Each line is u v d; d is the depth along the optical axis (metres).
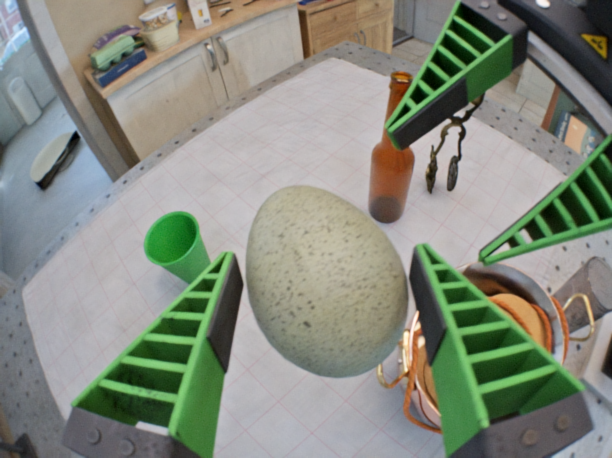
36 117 2.905
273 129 0.658
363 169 0.569
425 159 0.571
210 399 0.074
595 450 0.220
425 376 0.319
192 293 0.091
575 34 0.070
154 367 0.067
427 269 0.094
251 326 0.425
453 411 0.064
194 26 1.000
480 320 0.081
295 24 1.220
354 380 0.371
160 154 0.666
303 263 0.095
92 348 0.412
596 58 0.065
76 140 2.269
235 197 0.560
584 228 0.071
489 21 0.095
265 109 0.705
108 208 0.584
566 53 0.080
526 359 0.065
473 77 0.103
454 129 0.616
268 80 0.786
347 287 0.092
